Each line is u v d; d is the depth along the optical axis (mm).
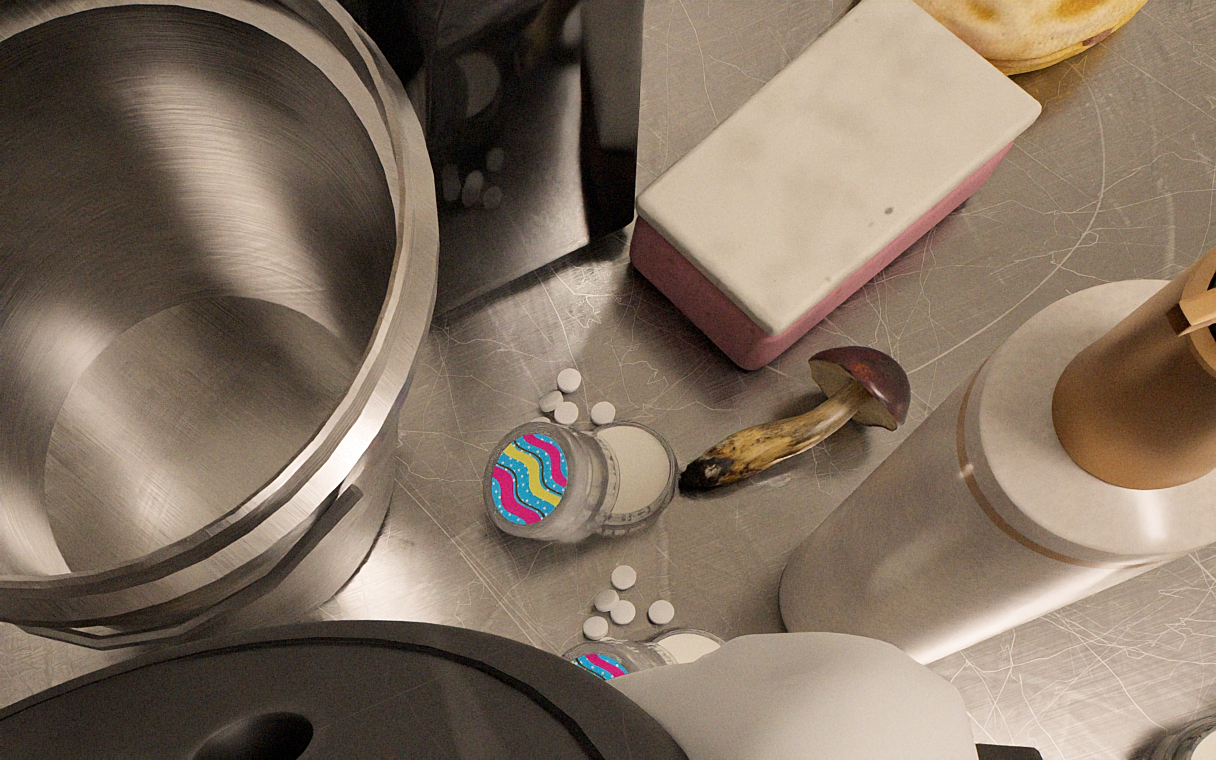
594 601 355
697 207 328
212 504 388
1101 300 202
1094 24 318
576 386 365
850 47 323
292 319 389
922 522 236
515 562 366
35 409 392
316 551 302
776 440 335
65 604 249
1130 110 339
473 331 378
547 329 372
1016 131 311
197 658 67
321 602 372
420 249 240
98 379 404
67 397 406
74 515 400
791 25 366
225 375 393
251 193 335
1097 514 198
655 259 348
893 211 315
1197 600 320
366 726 52
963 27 330
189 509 390
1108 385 183
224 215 351
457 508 372
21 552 360
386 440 296
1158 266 332
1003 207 344
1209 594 319
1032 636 328
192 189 342
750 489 351
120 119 314
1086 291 204
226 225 356
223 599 269
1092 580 215
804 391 351
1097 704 322
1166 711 318
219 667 64
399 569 374
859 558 273
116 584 241
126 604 246
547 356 371
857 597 284
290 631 65
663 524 356
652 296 366
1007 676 329
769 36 367
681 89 371
